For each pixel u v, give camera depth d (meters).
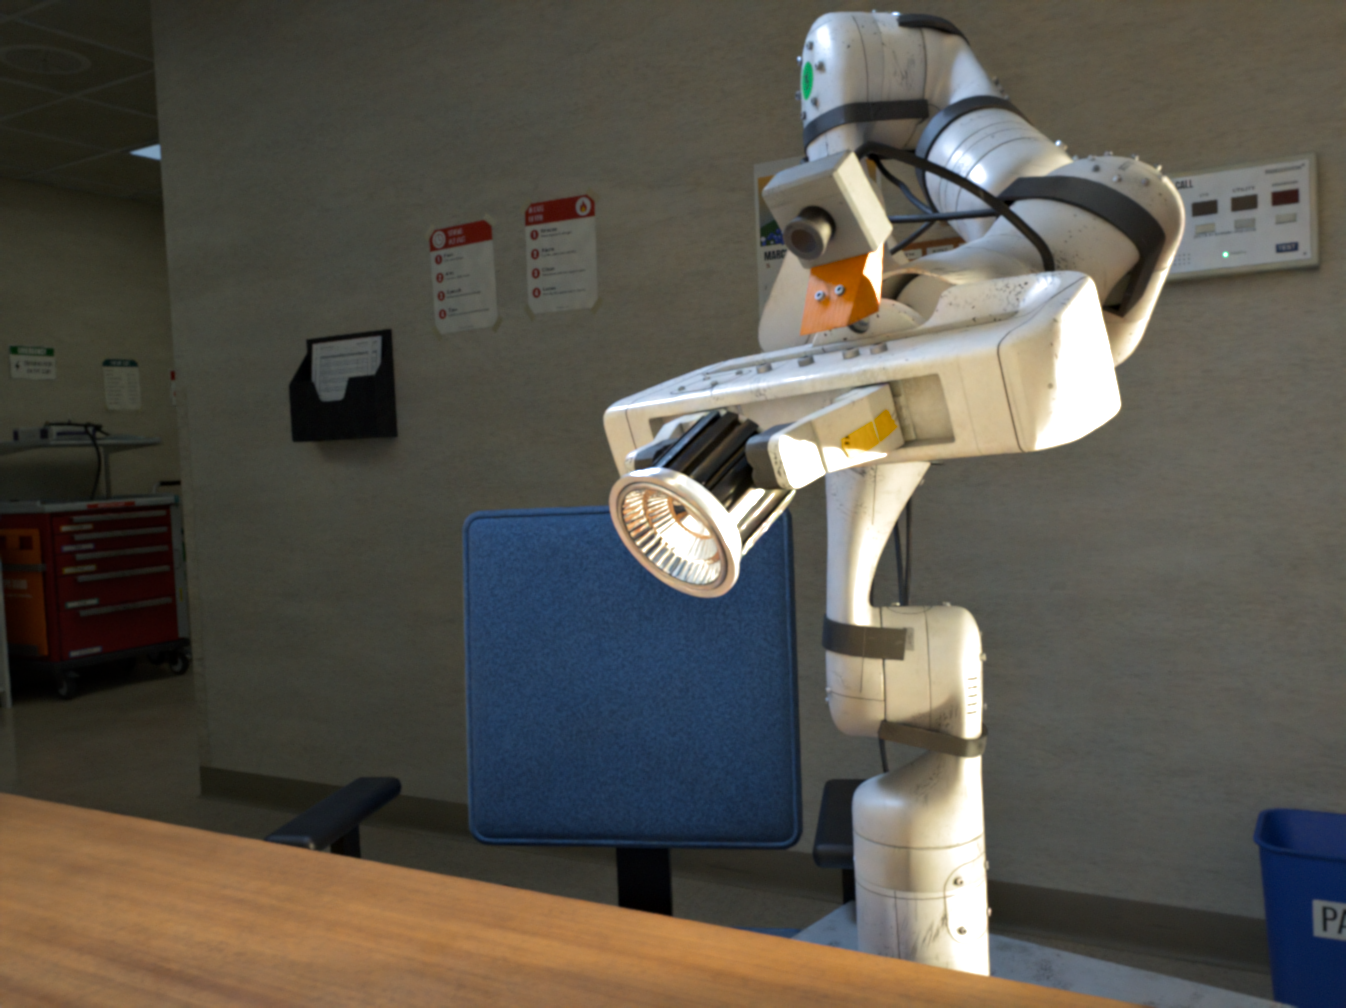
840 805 1.203
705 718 1.441
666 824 1.451
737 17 2.662
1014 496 2.416
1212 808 2.264
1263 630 2.199
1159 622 2.291
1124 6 2.252
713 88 2.704
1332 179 2.097
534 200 2.978
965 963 0.805
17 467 5.992
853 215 0.424
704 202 2.734
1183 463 2.251
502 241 3.037
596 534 1.480
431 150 3.137
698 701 1.445
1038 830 2.435
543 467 3.017
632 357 2.860
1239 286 2.183
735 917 2.608
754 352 2.694
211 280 3.608
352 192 3.290
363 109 3.249
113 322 6.468
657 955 0.700
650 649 1.463
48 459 6.134
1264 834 2.013
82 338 6.309
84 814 1.052
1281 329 2.153
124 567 5.826
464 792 3.222
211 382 3.638
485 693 1.495
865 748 2.618
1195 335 2.226
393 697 3.334
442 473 3.189
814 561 2.651
